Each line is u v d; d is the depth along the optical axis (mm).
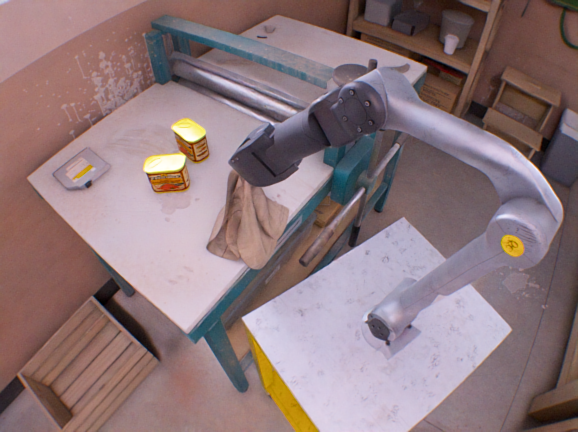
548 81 1965
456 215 1942
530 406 1320
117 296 1635
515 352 1481
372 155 946
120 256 801
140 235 836
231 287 788
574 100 1920
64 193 912
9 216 995
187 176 898
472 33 2095
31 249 1129
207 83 1121
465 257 433
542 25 1761
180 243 825
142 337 1524
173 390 1395
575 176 2002
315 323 753
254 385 1421
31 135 945
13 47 762
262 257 809
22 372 1169
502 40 1995
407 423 630
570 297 1633
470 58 1943
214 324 799
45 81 899
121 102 1183
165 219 864
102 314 1473
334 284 806
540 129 2024
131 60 1126
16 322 1184
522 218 321
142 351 1292
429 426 1313
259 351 872
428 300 540
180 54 1151
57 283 1306
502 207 352
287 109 1007
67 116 1027
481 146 337
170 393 1386
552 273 1721
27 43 790
